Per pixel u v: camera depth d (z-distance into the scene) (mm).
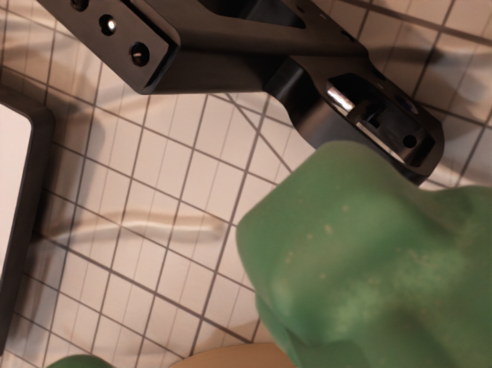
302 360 51
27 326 349
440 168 236
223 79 173
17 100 279
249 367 270
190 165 279
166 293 304
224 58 165
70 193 311
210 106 267
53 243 325
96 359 68
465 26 220
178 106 273
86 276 322
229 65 169
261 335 289
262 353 279
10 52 302
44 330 344
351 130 179
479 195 54
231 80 177
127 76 153
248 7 219
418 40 227
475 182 232
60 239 322
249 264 54
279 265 50
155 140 283
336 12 235
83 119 296
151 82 153
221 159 272
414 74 230
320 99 181
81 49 286
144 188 293
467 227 51
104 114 290
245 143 265
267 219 54
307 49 197
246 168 268
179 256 295
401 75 232
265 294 52
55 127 304
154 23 149
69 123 300
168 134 279
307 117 184
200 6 167
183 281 298
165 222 293
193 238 289
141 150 288
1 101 275
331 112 180
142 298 311
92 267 319
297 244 50
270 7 217
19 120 275
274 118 257
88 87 290
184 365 299
